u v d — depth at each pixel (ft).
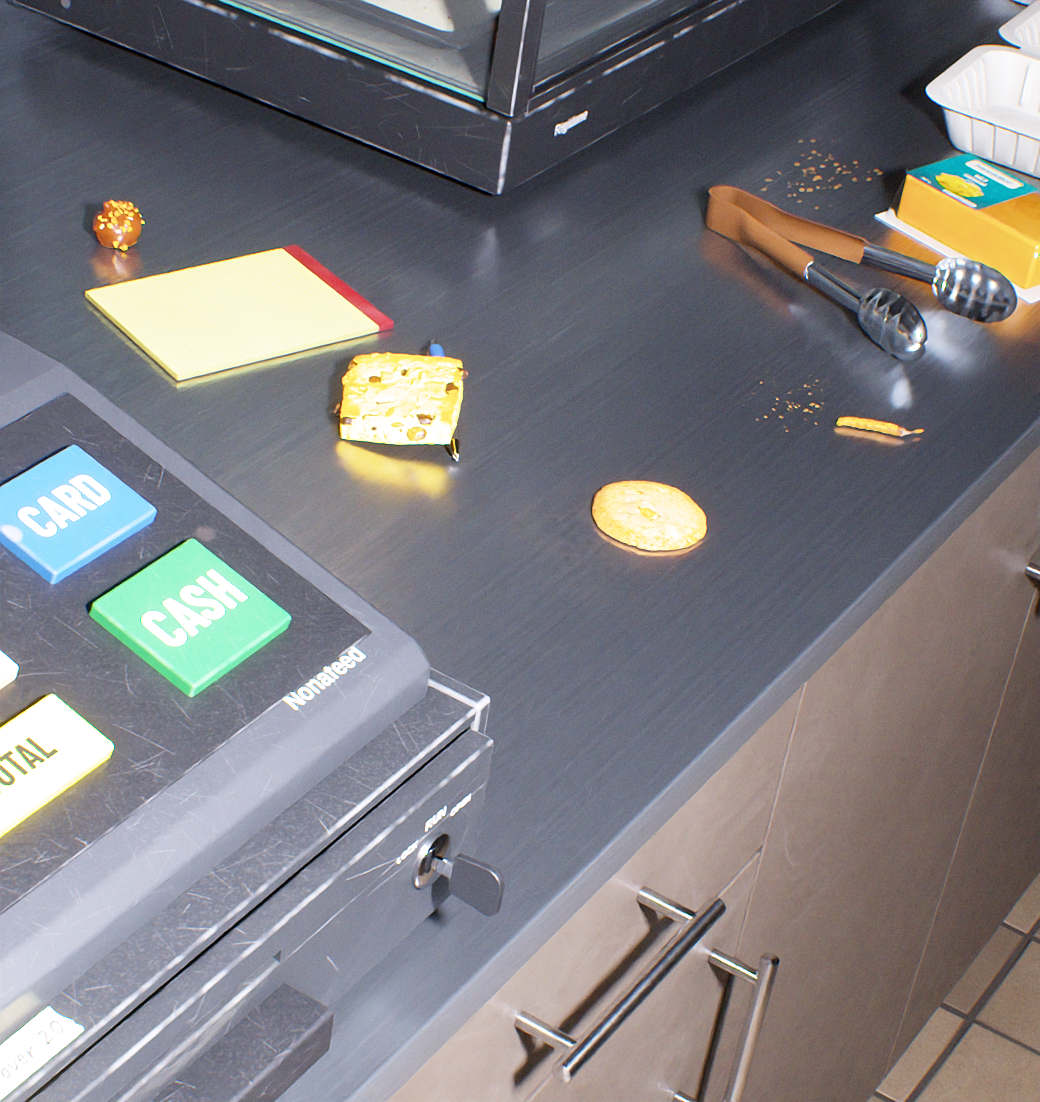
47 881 3.203
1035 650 6.846
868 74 6.985
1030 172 6.551
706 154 6.395
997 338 5.778
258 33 6.114
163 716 3.469
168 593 3.608
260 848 3.459
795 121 6.645
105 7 6.344
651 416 5.274
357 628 3.729
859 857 6.032
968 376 5.607
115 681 3.483
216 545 3.748
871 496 5.128
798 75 6.909
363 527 4.788
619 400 5.311
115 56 6.416
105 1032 3.163
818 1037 6.475
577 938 4.411
